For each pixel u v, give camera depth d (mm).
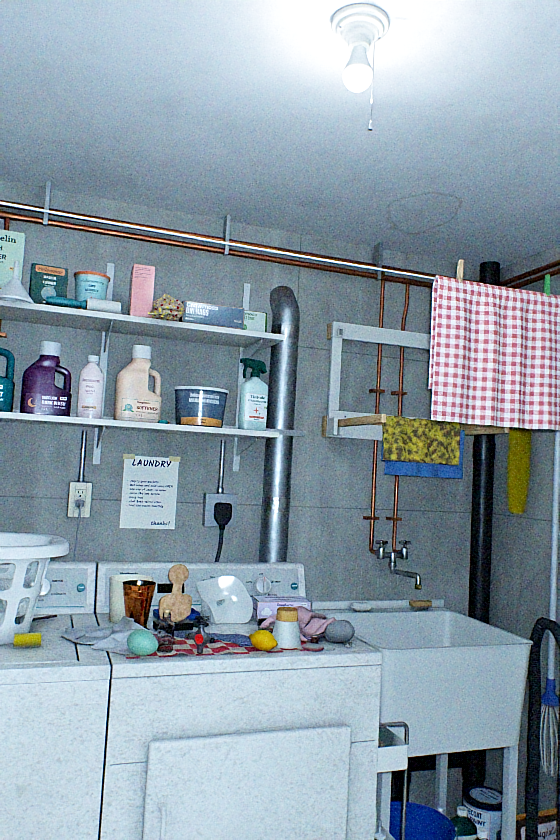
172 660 1561
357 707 1700
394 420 2197
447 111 1677
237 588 2019
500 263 2825
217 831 1535
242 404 2275
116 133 1882
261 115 1744
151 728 1527
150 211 2406
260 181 2145
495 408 1683
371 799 1701
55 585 1992
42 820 1436
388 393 2694
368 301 2685
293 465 2541
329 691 1677
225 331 2197
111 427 2174
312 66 1520
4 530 2190
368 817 1695
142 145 1945
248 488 2477
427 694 2042
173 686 1548
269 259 2487
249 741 1571
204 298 2457
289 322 2448
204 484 2422
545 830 2234
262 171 2072
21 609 1633
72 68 1579
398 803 2295
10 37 1475
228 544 2440
